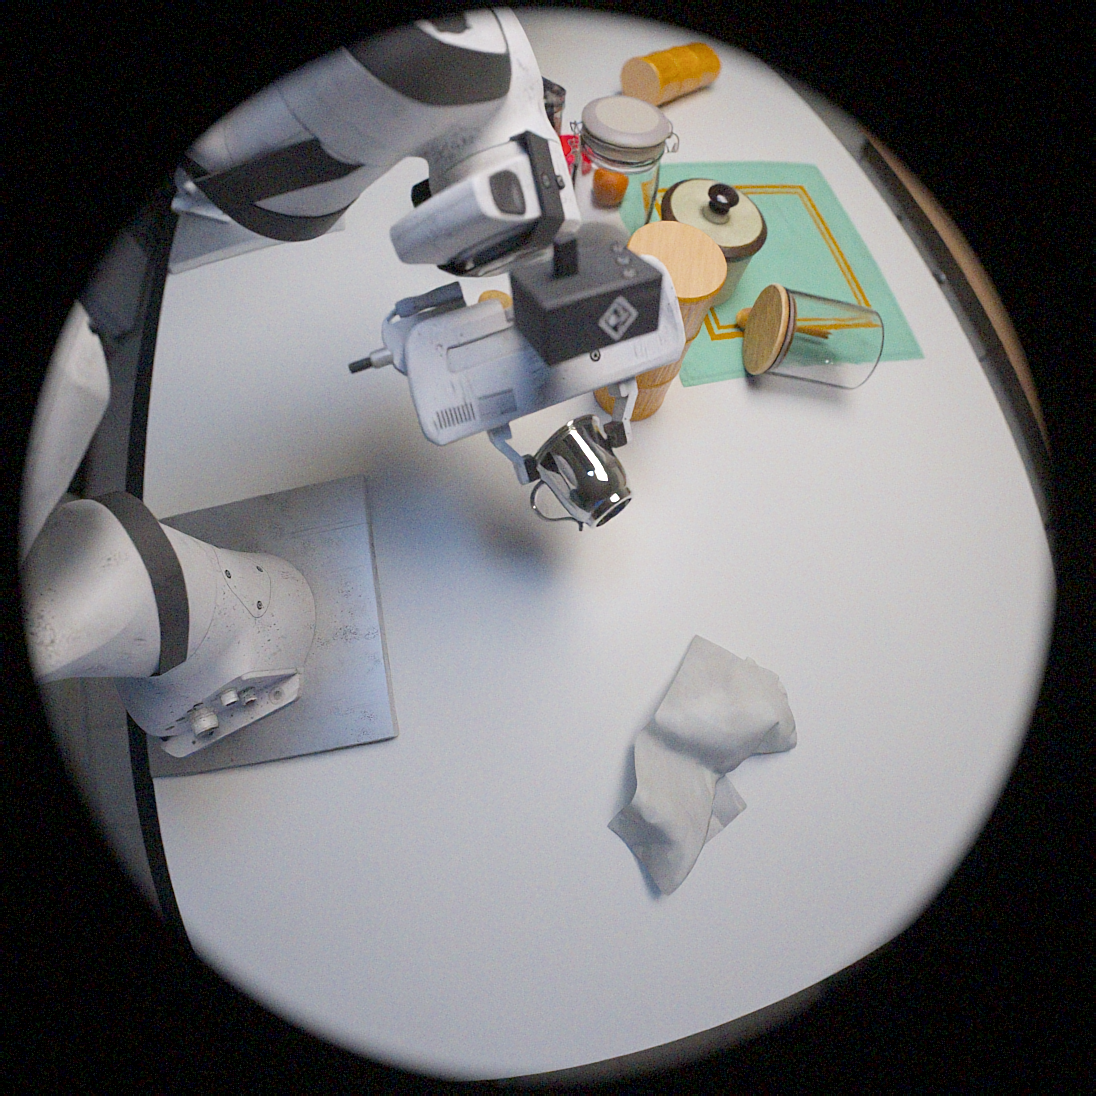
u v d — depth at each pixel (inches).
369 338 21.88
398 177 24.86
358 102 6.59
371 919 15.74
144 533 9.98
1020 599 19.87
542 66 28.58
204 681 13.51
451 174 9.44
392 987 15.10
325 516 18.87
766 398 21.89
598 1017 15.08
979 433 22.18
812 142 27.87
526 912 16.06
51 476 6.11
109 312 53.60
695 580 19.48
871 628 19.24
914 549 20.26
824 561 19.92
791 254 24.47
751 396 21.88
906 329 23.60
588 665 18.44
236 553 15.35
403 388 21.24
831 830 17.08
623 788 17.33
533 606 18.95
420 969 15.35
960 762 17.81
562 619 18.86
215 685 13.82
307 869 16.08
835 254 24.73
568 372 11.95
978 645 19.20
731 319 22.97
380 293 22.60
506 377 11.54
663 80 24.81
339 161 7.87
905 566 20.03
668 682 18.39
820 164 27.15
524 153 9.14
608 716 17.98
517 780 17.27
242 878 15.81
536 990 15.31
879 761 17.81
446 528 19.64
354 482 19.28
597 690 18.21
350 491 19.18
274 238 9.88
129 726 17.07
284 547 18.47
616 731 17.85
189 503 19.48
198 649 12.11
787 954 15.77
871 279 24.42
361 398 21.04
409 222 8.68
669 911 16.21
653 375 17.93
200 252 22.36
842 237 25.19
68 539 8.74
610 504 12.88
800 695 18.42
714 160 26.36
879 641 19.10
